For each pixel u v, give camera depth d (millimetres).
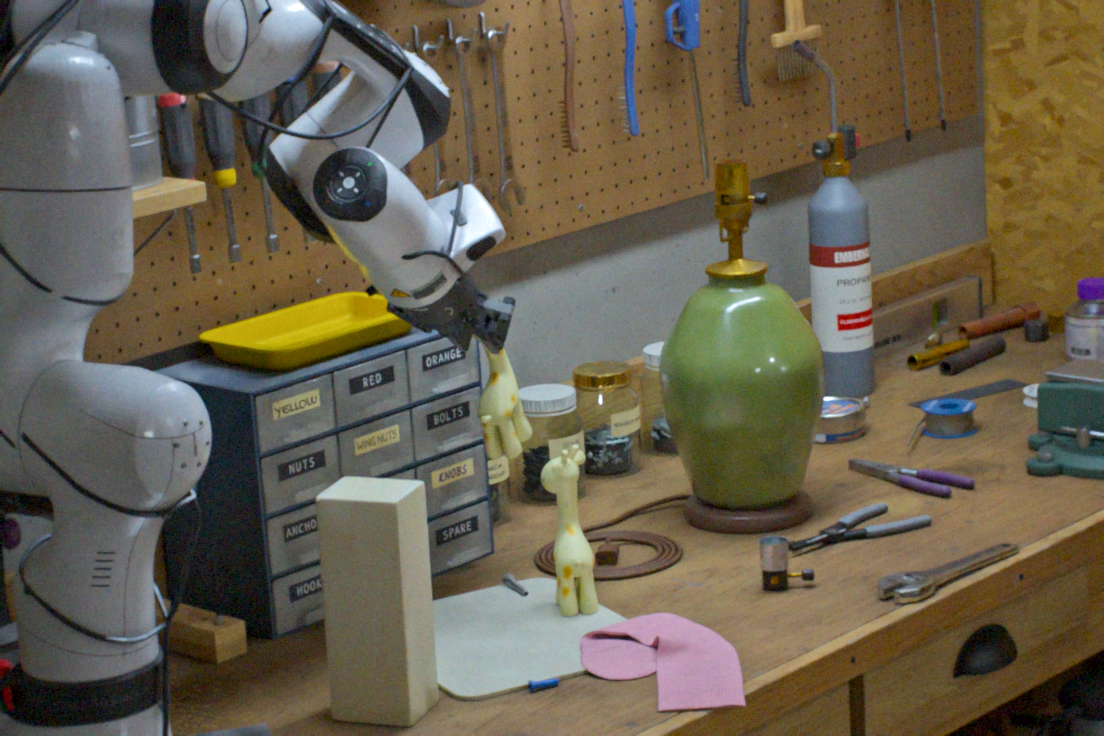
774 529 3072
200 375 2857
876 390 3586
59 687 2323
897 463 3283
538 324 3341
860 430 3389
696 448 3058
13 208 2258
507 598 2907
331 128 2675
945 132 3887
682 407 3047
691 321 3045
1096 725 3310
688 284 3531
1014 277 3971
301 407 2829
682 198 3463
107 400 2251
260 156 2552
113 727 2335
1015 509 3094
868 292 3540
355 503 2559
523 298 3317
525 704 2636
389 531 2554
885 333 3743
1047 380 3581
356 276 3084
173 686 2738
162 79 2315
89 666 2321
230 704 2683
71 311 2283
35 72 2250
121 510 2265
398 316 2863
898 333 3764
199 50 2292
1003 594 2923
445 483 2991
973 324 3792
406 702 2592
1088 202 3863
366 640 2590
